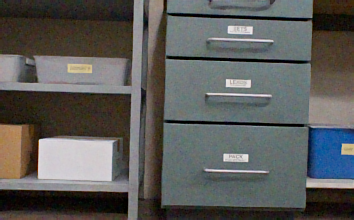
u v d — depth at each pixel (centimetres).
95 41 189.0
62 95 188.9
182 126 134.2
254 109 135.0
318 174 152.2
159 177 191.3
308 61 137.4
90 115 189.6
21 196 186.6
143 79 187.9
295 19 140.9
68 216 156.1
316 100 193.4
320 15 185.1
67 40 188.5
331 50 193.2
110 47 189.3
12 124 162.6
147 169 191.1
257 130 135.1
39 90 147.9
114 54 189.4
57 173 154.7
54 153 154.6
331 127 150.4
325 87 193.4
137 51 148.6
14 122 178.5
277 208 137.9
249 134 135.1
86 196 188.8
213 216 142.2
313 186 144.4
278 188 135.8
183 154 134.4
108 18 181.5
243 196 135.4
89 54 189.0
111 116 189.9
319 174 152.2
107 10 166.1
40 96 188.5
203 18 133.8
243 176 135.3
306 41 135.2
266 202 135.7
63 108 189.0
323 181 147.1
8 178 153.8
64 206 170.9
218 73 134.3
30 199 181.4
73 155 154.5
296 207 136.1
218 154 134.8
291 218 143.3
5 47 187.5
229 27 134.1
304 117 135.6
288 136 135.6
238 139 135.0
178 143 134.3
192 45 133.8
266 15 134.5
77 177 154.6
